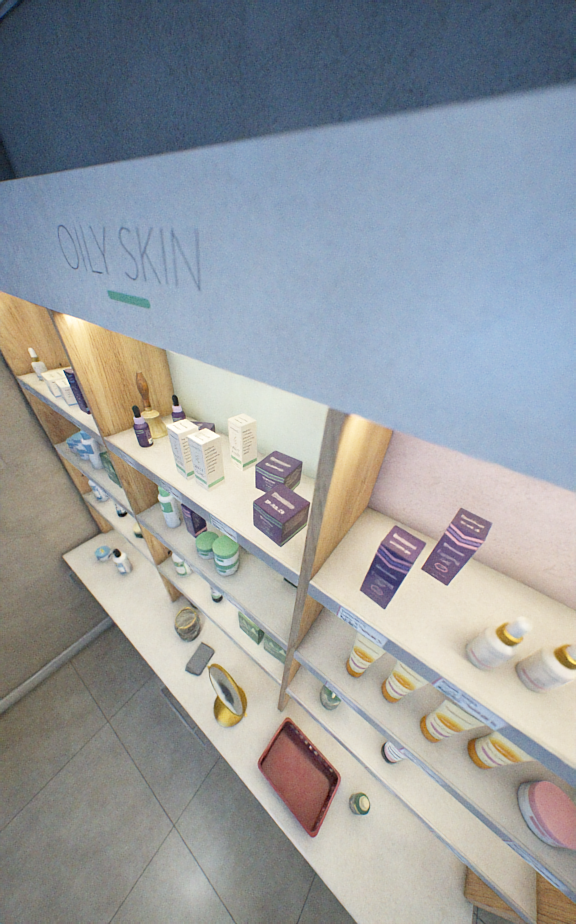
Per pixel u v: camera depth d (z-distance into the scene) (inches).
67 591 59.62
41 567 52.98
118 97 19.41
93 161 23.63
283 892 44.41
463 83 10.55
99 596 48.88
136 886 43.90
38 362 35.97
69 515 53.13
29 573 51.65
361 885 27.84
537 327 5.71
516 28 9.39
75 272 15.56
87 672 65.39
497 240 5.47
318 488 12.11
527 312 5.69
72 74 20.77
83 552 55.62
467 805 17.84
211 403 28.21
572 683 13.24
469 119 4.98
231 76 14.87
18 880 43.57
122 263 12.72
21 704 60.06
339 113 13.02
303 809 31.37
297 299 8.51
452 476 16.92
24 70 23.43
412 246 6.29
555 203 4.85
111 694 62.50
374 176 6.11
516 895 21.38
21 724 57.58
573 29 8.82
